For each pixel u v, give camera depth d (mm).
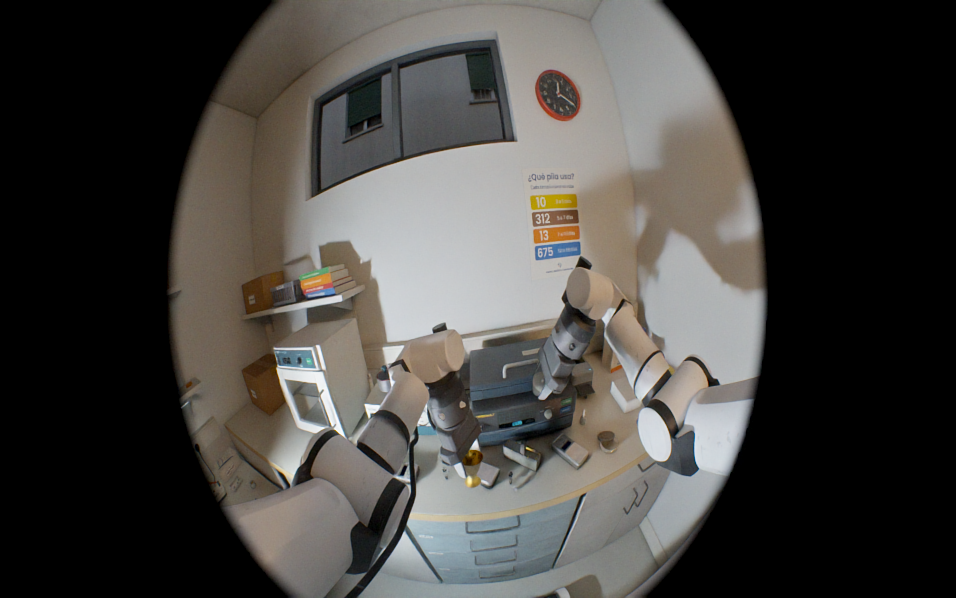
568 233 887
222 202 587
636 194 815
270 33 295
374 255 924
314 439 170
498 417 588
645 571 294
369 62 762
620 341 283
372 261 928
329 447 174
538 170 845
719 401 81
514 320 960
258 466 482
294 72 663
